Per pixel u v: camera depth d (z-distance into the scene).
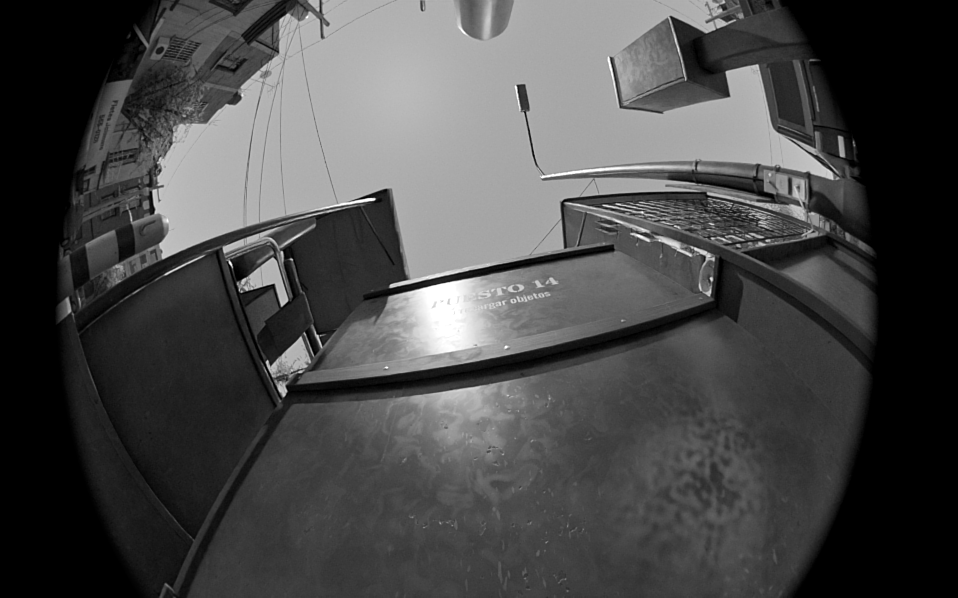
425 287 0.871
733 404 0.195
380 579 0.158
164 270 0.226
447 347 0.504
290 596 0.123
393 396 0.401
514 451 0.271
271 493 0.236
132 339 0.152
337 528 0.205
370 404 0.392
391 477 0.265
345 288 1.755
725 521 0.102
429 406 0.367
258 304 0.661
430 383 0.415
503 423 0.312
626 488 0.188
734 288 0.365
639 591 0.102
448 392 0.387
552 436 0.275
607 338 0.398
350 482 0.261
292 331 0.661
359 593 0.143
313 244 1.638
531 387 0.357
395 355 0.517
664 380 0.285
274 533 0.185
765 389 0.175
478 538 0.190
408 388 0.414
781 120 0.615
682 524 0.129
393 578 0.160
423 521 0.213
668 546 0.121
